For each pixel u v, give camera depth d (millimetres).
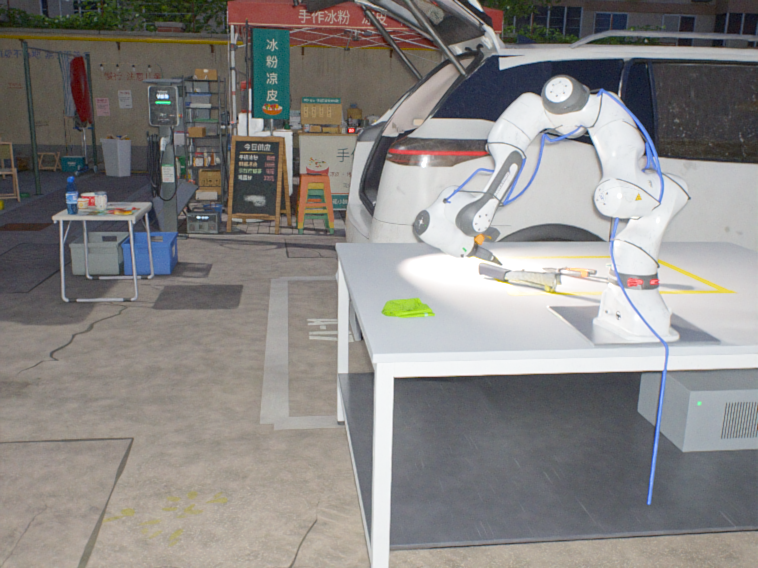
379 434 1746
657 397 2560
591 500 2098
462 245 2084
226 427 3037
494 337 1820
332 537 2299
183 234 7091
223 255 6229
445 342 1775
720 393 2363
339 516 2414
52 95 12198
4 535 2272
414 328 1877
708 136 3752
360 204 4646
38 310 4580
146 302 4802
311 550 2231
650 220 1848
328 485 2604
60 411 3155
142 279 5383
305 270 5762
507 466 2281
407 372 1716
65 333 4161
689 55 3536
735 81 4862
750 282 2432
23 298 4834
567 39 13245
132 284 5239
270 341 4097
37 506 2433
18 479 2598
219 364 3737
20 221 7611
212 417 3128
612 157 1851
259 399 3321
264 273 5638
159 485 2580
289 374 3624
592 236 3417
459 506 2053
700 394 2355
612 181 1784
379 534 1811
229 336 4169
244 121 8836
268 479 2636
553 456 2351
